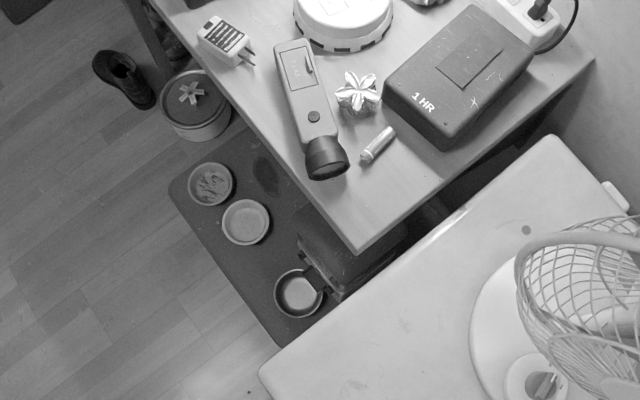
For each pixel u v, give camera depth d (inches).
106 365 53.98
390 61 25.60
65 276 56.91
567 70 25.60
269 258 57.63
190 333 55.20
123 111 63.25
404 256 24.01
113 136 62.21
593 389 14.48
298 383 22.14
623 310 16.18
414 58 23.40
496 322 22.10
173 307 56.03
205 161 61.06
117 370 53.84
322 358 22.47
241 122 62.74
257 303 56.12
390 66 25.51
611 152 29.47
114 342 54.76
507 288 22.59
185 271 57.25
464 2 26.79
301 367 22.35
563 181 25.00
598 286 22.48
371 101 24.02
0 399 52.45
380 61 25.59
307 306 55.90
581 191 24.84
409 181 23.69
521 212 24.50
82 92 64.14
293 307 55.86
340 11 24.39
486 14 24.26
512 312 22.07
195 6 26.22
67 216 59.08
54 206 59.45
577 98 29.23
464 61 23.28
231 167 60.84
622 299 22.50
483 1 26.26
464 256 23.86
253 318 55.77
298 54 24.23
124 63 59.61
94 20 67.62
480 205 24.60
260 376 22.38
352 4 24.49
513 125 24.64
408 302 23.22
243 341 55.01
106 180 60.47
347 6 24.46
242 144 61.72
